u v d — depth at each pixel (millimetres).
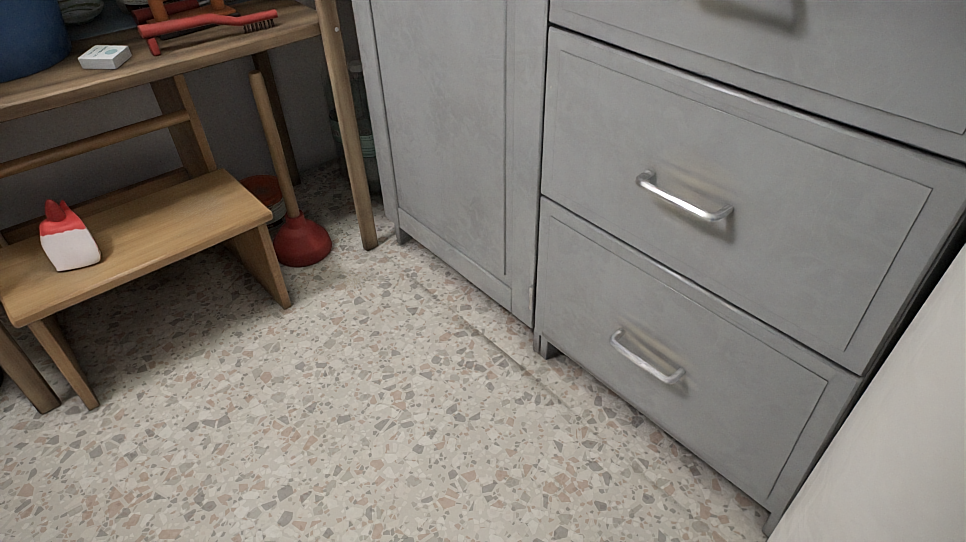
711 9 580
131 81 933
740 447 816
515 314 1111
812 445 725
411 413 1059
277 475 976
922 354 285
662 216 738
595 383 1100
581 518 914
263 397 1091
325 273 1340
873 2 482
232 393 1100
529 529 902
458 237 1151
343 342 1186
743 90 603
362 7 1043
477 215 1065
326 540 897
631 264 818
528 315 1078
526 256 1000
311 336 1199
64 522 930
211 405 1081
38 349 1190
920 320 298
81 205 1250
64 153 1025
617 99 711
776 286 661
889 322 587
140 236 1055
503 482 959
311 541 896
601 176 786
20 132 1206
